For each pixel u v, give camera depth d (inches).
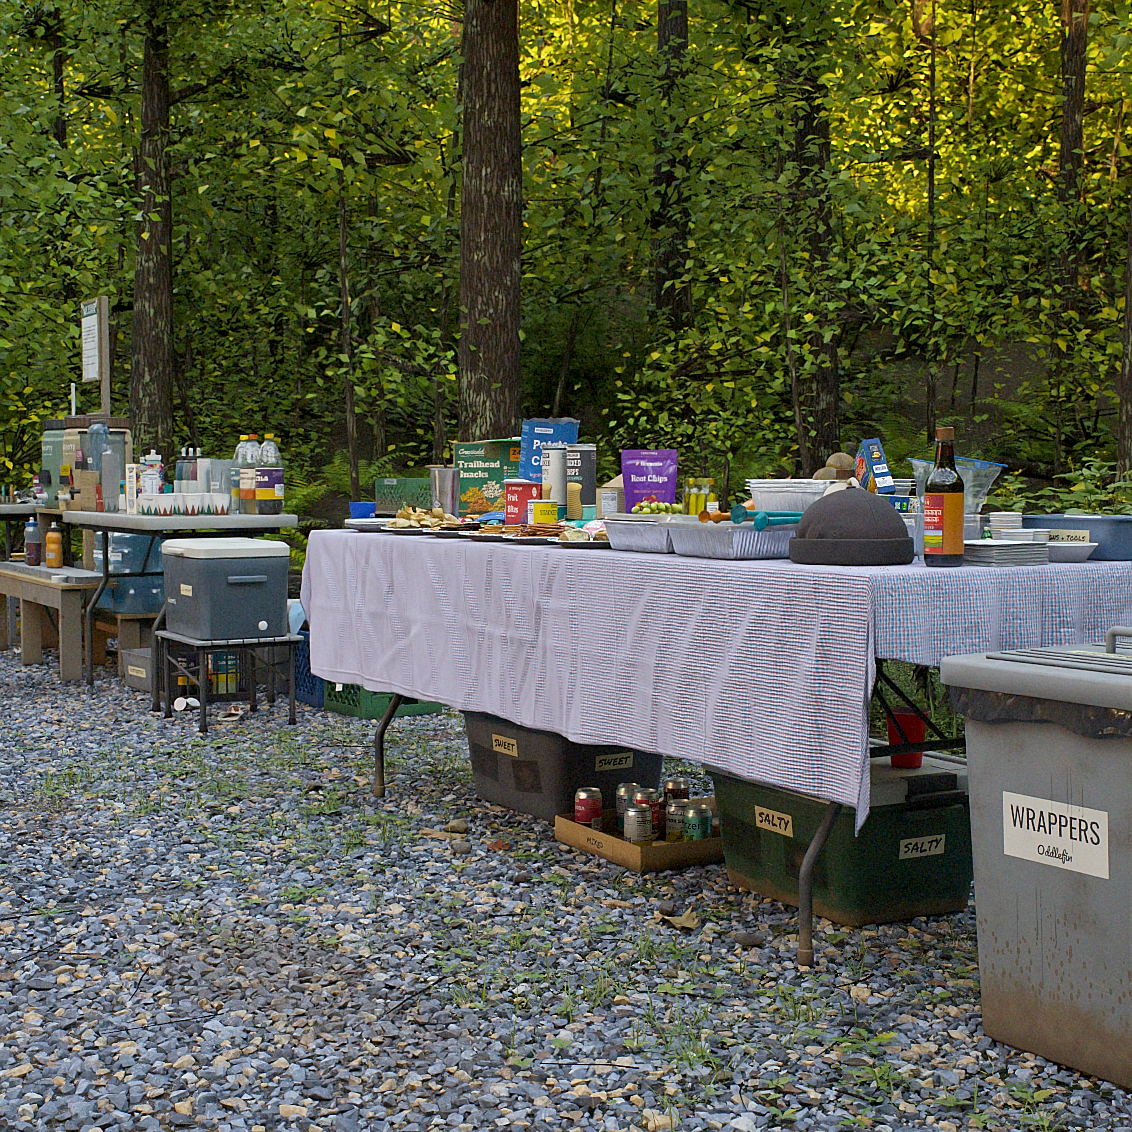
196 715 251.63
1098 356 593.59
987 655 107.13
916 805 133.46
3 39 885.17
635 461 180.69
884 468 140.91
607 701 139.93
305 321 1014.87
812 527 121.24
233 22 687.62
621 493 182.71
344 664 187.06
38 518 343.88
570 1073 102.56
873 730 225.76
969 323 615.49
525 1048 105.93
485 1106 97.29
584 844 160.49
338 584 187.93
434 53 822.68
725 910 139.45
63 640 291.11
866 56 769.95
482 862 156.65
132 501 265.57
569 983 119.57
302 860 156.22
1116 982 98.72
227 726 240.30
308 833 169.19
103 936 132.58
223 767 207.68
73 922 136.64
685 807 158.15
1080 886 100.35
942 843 136.03
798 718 117.99
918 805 133.55
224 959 125.40
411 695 173.09
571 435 188.42
